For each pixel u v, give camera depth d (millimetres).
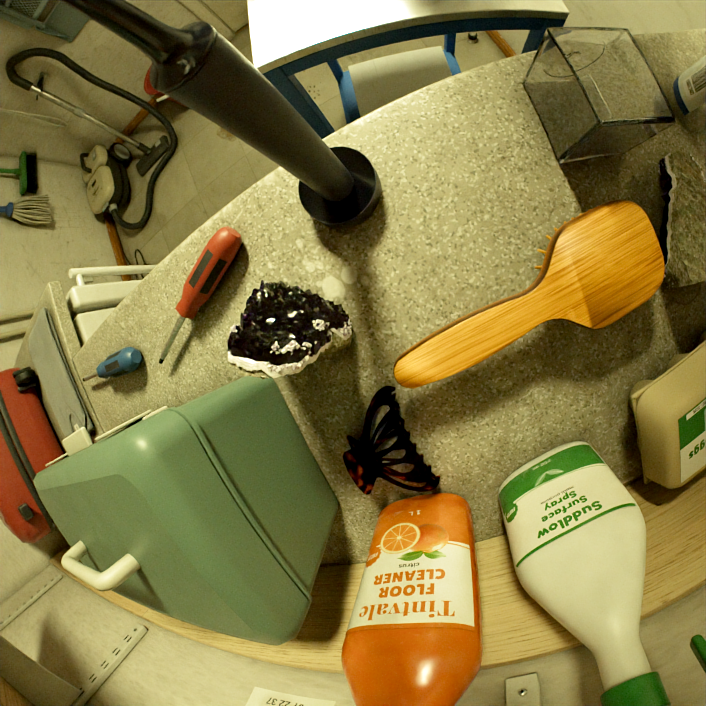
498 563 238
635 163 163
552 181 191
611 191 178
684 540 125
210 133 1150
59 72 589
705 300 166
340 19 239
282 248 260
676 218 144
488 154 200
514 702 101
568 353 219
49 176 999
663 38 101
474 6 198
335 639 224
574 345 216
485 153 200
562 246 169
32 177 891
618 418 216
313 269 258
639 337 197
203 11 752
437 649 123
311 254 255
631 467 219
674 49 101
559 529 159
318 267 256
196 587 150
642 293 157
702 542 109
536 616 163
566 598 118
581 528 147
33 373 446
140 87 1000
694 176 123
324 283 258
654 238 145
